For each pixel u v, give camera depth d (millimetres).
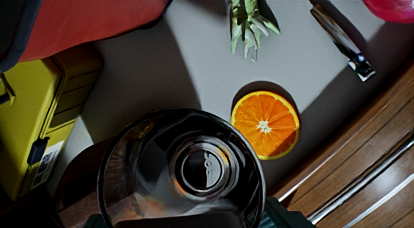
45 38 239
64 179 383
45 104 398
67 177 378
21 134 440
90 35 296
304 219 155
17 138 449
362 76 303
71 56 409
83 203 303
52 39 247
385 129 1152
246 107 372
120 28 328
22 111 423
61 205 385
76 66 405
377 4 238
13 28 275
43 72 379
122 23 321
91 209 298
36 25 222
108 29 311
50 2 218
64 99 426
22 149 450
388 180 1193
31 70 390
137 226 80
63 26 248
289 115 352
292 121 353
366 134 1191
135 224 81
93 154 376
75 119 498
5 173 502
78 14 254
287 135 359
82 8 254
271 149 372
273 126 364
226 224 77
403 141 316
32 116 414
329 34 308
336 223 1340
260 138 374
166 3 370
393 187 1190
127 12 316
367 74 299
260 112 366
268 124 366
